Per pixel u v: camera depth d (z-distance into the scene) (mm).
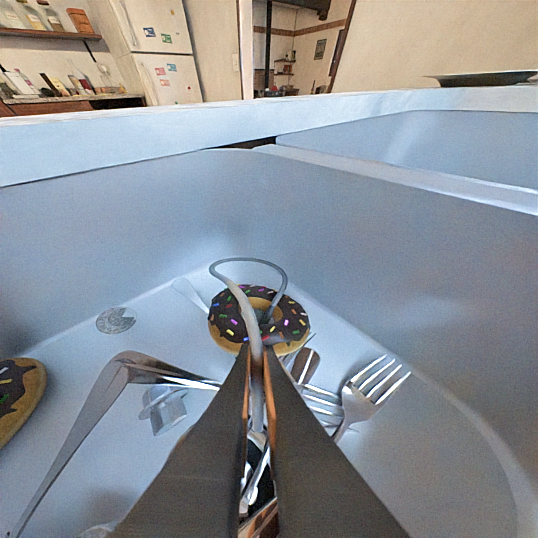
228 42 1514
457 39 792
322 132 225
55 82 1685
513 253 77
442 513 109
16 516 113
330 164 115
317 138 227
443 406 145
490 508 110
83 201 130
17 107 1457
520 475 117
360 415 140
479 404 135
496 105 265
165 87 1799
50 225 128
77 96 1585
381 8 880
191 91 1939
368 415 141
